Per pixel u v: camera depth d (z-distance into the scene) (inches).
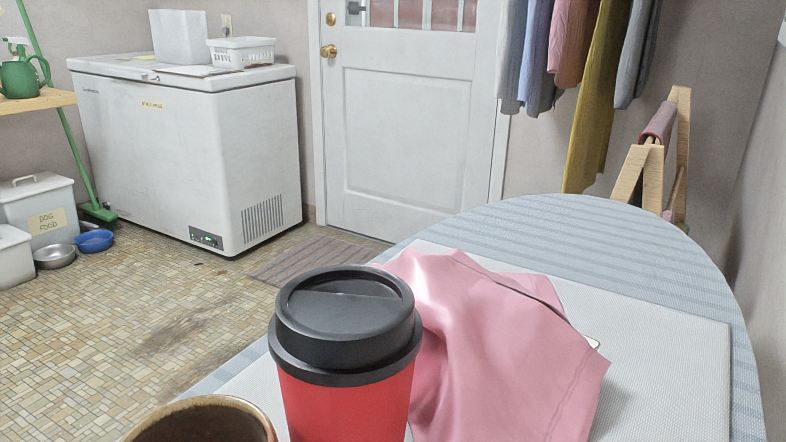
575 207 29.41
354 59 94.06
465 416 12.50
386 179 99.31
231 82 85.68
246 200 94.57
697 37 66.18
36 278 89.17
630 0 65.56
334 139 102.54
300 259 96.86
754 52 63.66
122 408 62.06
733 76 65.55
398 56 89.23
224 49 95.17
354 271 12.39
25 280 87.71
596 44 55.86
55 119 102.39
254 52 92.37
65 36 100.64
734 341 18.17
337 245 102.22
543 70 63.88
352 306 11.07
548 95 68.11
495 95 60.28
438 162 92.13
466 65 83.40
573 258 23.69
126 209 107.49
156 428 11.52
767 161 44.58
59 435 58.16
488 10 78.73
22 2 86.93
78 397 63.58
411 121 92.26
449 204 93.79
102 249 98.32
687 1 65.49
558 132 79.25
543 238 25.58
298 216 108.57
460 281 14.97
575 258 23.69
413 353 10.76
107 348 72.29
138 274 91.06
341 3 91.89
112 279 89.34
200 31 96.96
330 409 10.47
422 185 95.48
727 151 68.55
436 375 14.15
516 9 59.78
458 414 12.51
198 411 11.97
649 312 19.49
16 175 98.62
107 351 71.70
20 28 93.93
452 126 88.39
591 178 69.76
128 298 83.99
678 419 14.57
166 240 103.51
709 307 20.14
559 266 22.96
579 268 22.83
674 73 68.78
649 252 24.39
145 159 98.08
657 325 18.74
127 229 107.86
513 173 85.25
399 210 99.93
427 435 13.28
